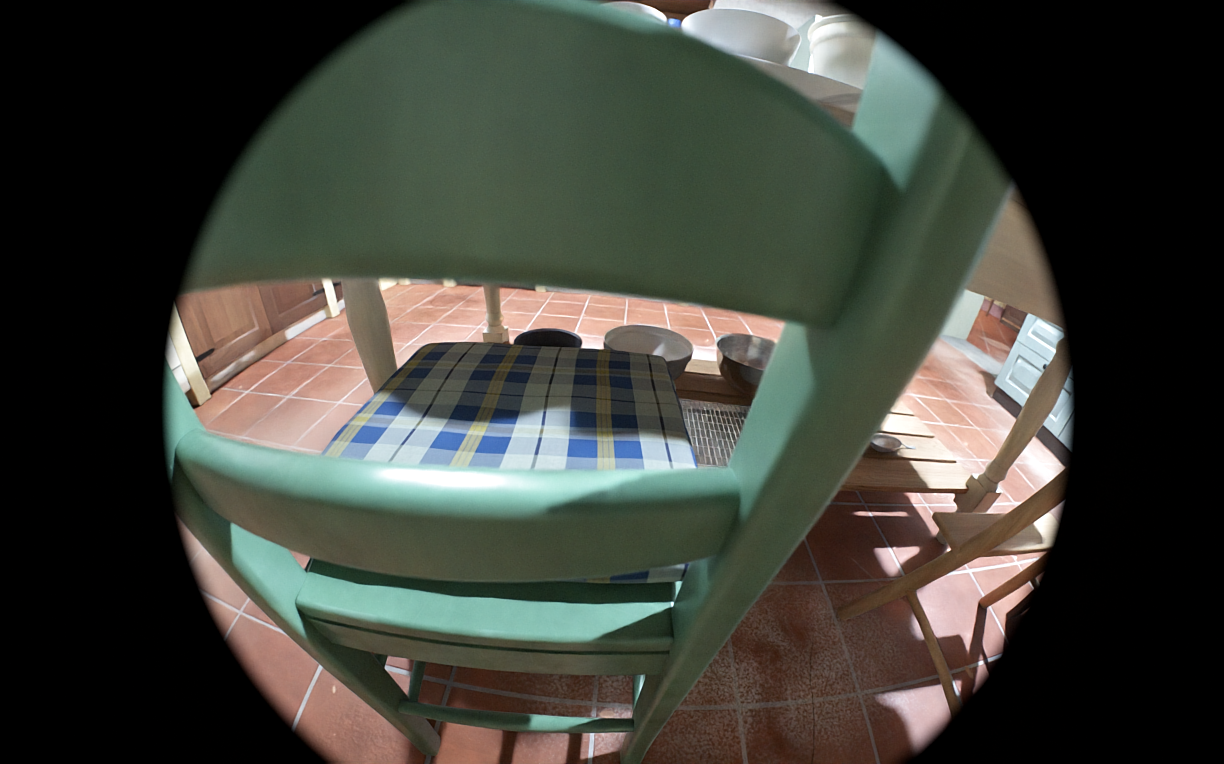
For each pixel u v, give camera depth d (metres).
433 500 0.113
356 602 0.224
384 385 0.396
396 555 0.124
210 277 0.055
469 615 0.233
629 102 0.051
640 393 0.425
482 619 0.232
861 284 0.080
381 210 0.054
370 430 0.324
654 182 0.059
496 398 0.392
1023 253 0.402
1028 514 0.350
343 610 0.217
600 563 0.141
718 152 0.058
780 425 0.117
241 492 0.111
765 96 0.054
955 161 0.053
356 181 0.050
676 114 0.053
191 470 0.119
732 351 1.135
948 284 0.071
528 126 0.051
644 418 0.383
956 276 0.070
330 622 0.225
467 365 0.446
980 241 0.063
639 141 0.055
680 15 1.793
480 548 0.124
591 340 1.759
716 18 0.288
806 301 0.082
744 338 1.126
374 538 0.118
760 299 0.079
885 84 0.062
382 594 0.234
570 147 0.054
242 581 0.173
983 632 0.601
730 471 0.155
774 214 0.067
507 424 0.354
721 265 0.071
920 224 0.064
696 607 0.192
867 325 0.082
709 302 0.078
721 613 0.181
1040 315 0.453
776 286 0.077
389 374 0.604
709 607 0.180
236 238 0.051
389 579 0.245
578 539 0.129
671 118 0.053
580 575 0.143
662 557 0.150
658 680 0.268
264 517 0.118
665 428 0.371
